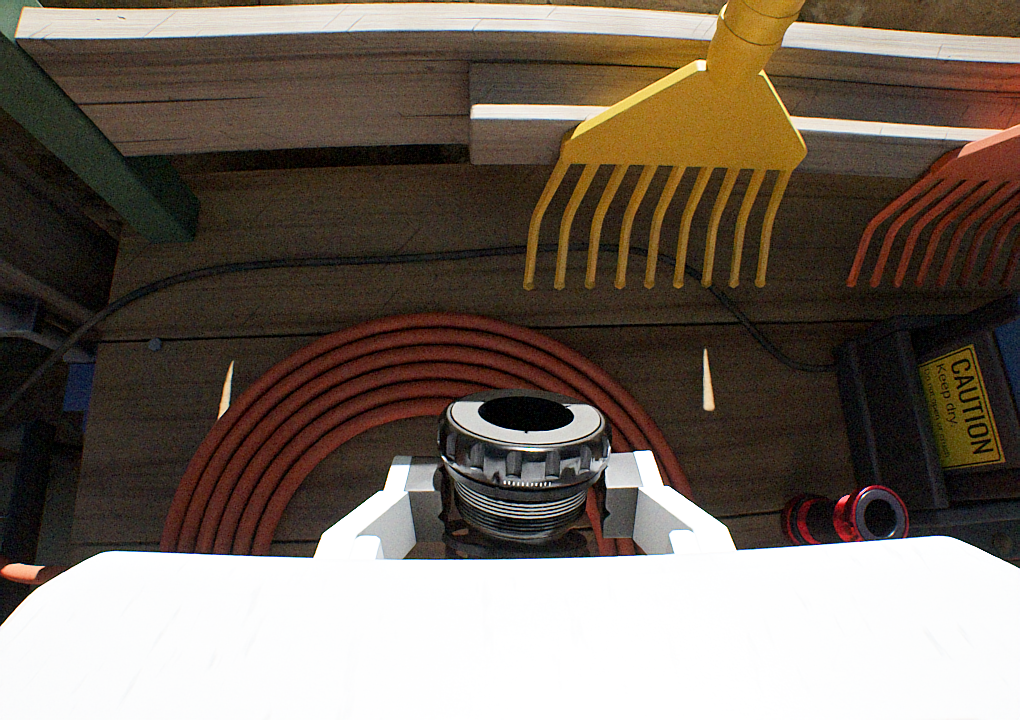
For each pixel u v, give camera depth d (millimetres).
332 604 100
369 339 427
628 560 111
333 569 108
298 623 97
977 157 316
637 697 84
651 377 449
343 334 426
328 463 409
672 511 133
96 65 274
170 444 401
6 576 386
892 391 398
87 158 337
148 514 385
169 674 87
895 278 406
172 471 396
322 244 459
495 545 141
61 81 282
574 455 127
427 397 429
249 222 460
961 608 95
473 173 490
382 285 453
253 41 271
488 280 462
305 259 447
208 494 386
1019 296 313
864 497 342
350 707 83
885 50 304
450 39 283
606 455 138
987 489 334
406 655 92
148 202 390
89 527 379
